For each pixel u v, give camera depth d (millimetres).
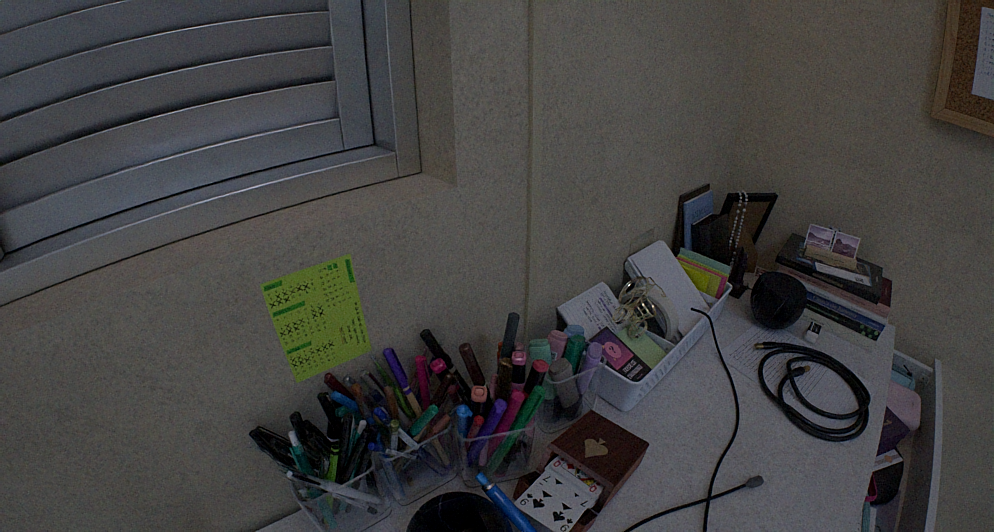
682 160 614
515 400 328
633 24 420
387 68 333
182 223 267
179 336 239
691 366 536
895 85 458
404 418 374
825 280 559
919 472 347
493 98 340
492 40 316
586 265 533
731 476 371
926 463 340
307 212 310
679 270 620
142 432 235
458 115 325
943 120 398
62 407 187
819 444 382
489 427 336
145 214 255
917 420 409
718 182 762
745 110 713
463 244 381
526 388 361
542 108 380
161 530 264
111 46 215
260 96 313
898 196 511
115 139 246
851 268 559
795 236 686
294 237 275
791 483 346
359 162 349
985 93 324
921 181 468
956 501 444
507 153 374
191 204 268
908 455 407
